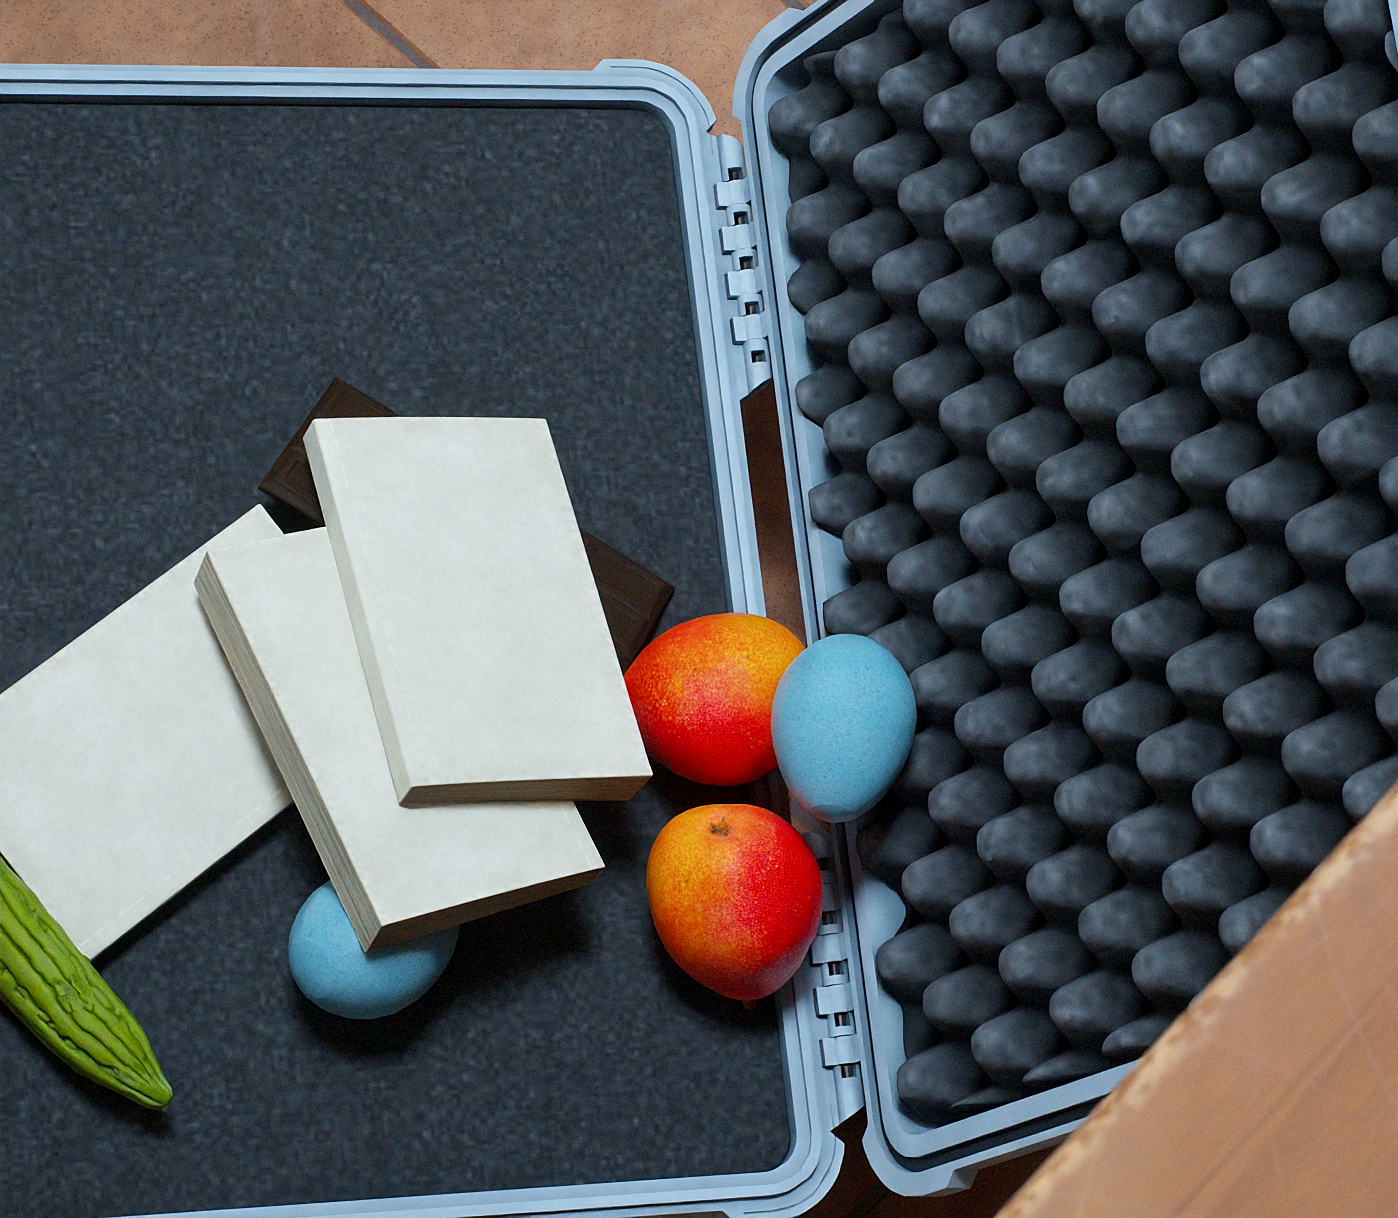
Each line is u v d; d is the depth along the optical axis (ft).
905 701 5.062
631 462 5.475
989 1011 5.056
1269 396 4.652
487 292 5.506
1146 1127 1.721
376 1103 5.074
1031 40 5.119
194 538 5.270
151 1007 5.040
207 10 6.281
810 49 5.523
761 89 5.604
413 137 5.558
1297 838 4.580
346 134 5.533
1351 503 4.600
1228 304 4.834
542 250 5.551
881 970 5.157
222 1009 5.064
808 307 5.497
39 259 5.349
